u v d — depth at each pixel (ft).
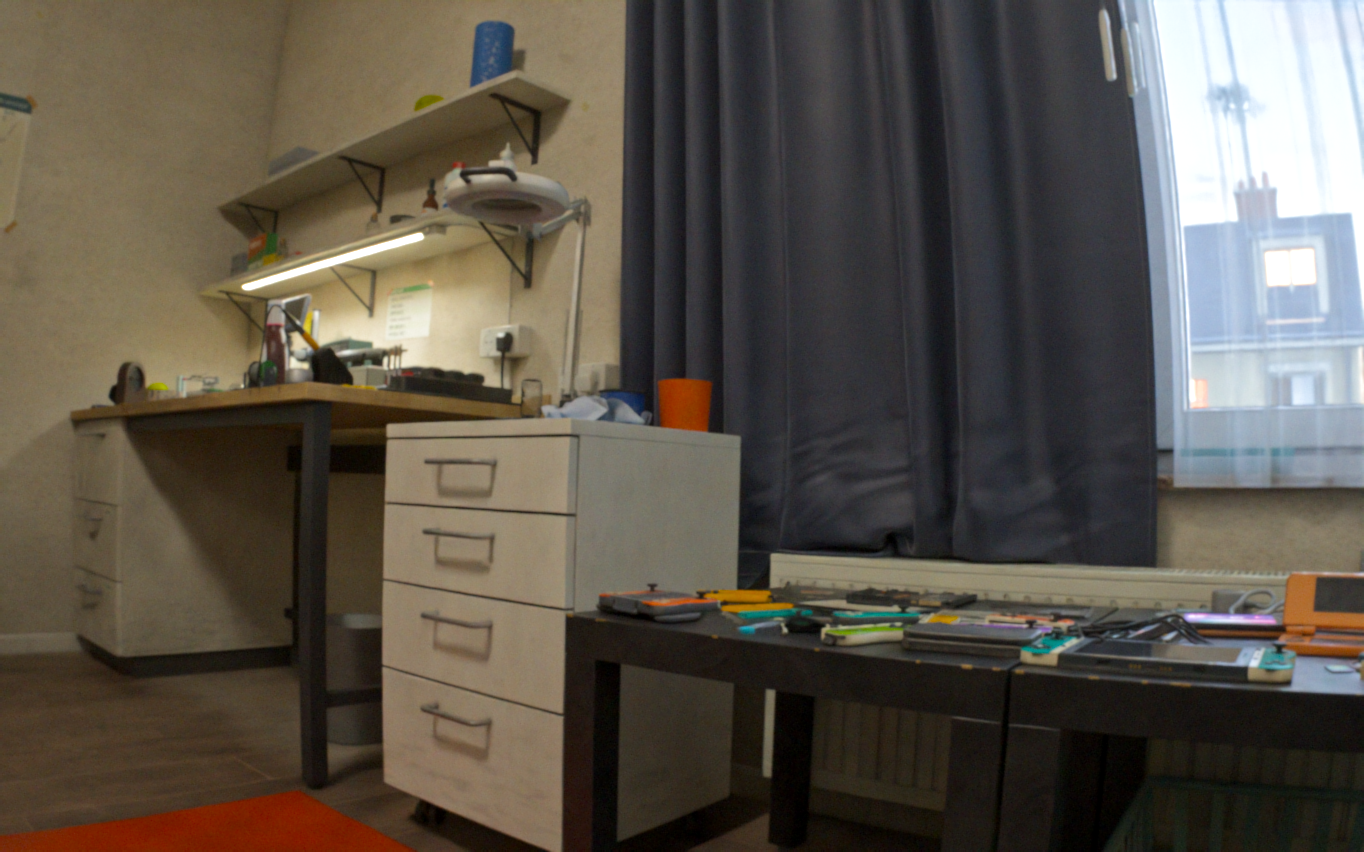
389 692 4.927
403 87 8.818
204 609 8.347
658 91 6.068
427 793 4.684
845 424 5.219
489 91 7.053
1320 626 2.712
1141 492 4.310
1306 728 2.057
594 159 7.052
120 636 7.645
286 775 5.624
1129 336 4.379
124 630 7.675
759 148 5.740
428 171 8.401
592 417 4.650
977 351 4.679
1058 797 2.525
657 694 4.623
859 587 4.918
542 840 4.135
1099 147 4.457
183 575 8.190
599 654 3.615
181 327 9.779
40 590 8.386
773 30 5.800
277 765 5.810
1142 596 3.981
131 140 9.204
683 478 4.822
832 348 5.274
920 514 4.870
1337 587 2.751
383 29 9.193
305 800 5.107
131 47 9.112
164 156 9.539
